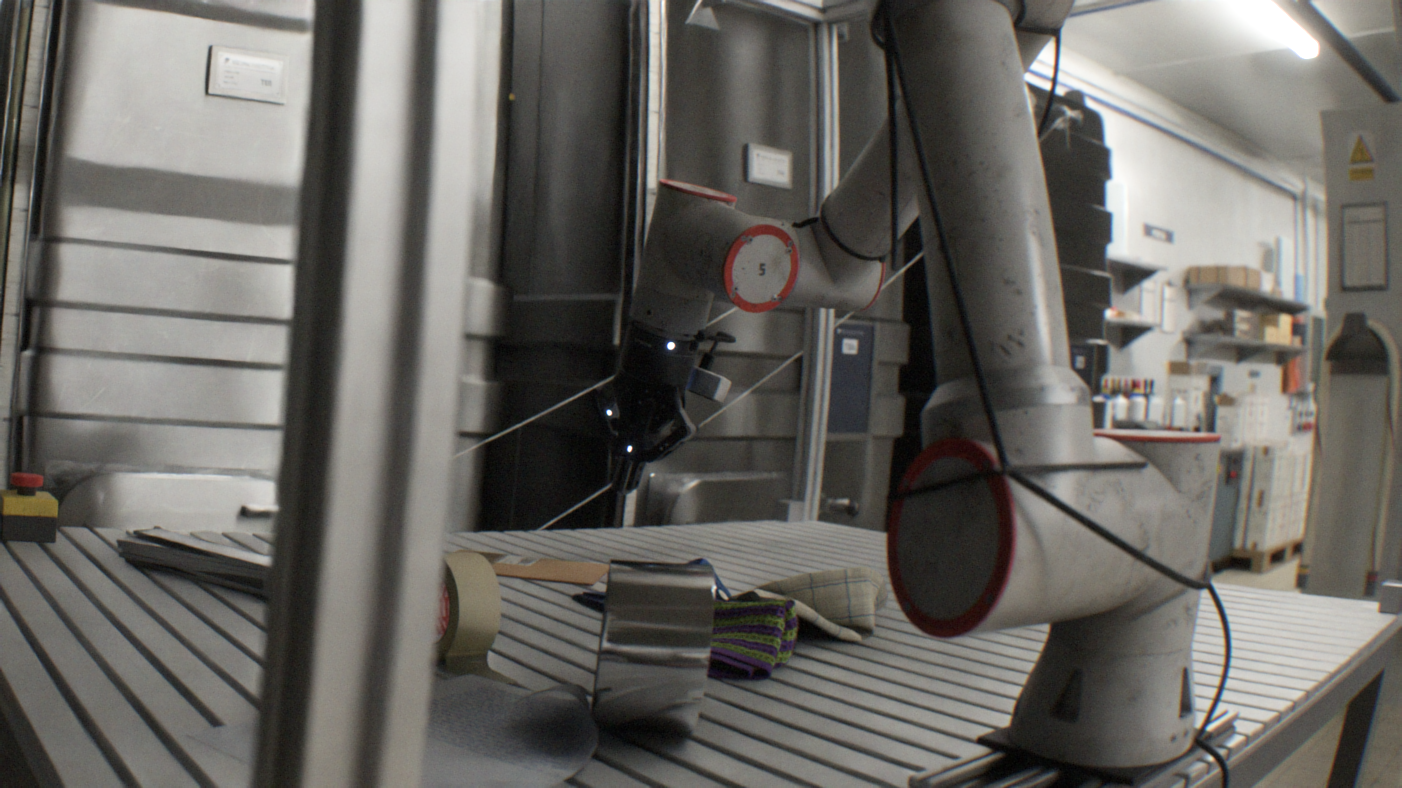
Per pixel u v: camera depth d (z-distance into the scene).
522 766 0.720
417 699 0.343
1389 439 2.585
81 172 1.863
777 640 0.943
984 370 0.594
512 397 2.540
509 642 1.072
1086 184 2.857
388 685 0.341
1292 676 0.706
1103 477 0.556
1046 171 2.770
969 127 0.630
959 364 0.611
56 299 1.821
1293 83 4.940
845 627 1.082
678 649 0.745
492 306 2.083
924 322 2.716
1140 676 0.553
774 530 1.861
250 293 1.928
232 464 1.931
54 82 1.860
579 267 2.393
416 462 0.345
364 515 0.339
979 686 0.848
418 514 0.345
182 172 1.919
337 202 0.348
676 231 1.078
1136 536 0.545
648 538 1.755
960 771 0.599
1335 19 3.846
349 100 0.347
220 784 0.669
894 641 1.045
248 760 0.715
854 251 0.974
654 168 2.193
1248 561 5.528
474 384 2.064
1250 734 0.596
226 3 1.955
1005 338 0.589
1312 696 0.665
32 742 0.733
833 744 0.736
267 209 1.967
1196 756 0.572
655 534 1.799
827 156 2.008
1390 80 4.343
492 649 1.050
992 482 0.551
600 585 1.367
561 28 2.520
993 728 0.736
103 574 1.275
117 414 1.846
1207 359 6.168
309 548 0.343
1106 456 0.572
